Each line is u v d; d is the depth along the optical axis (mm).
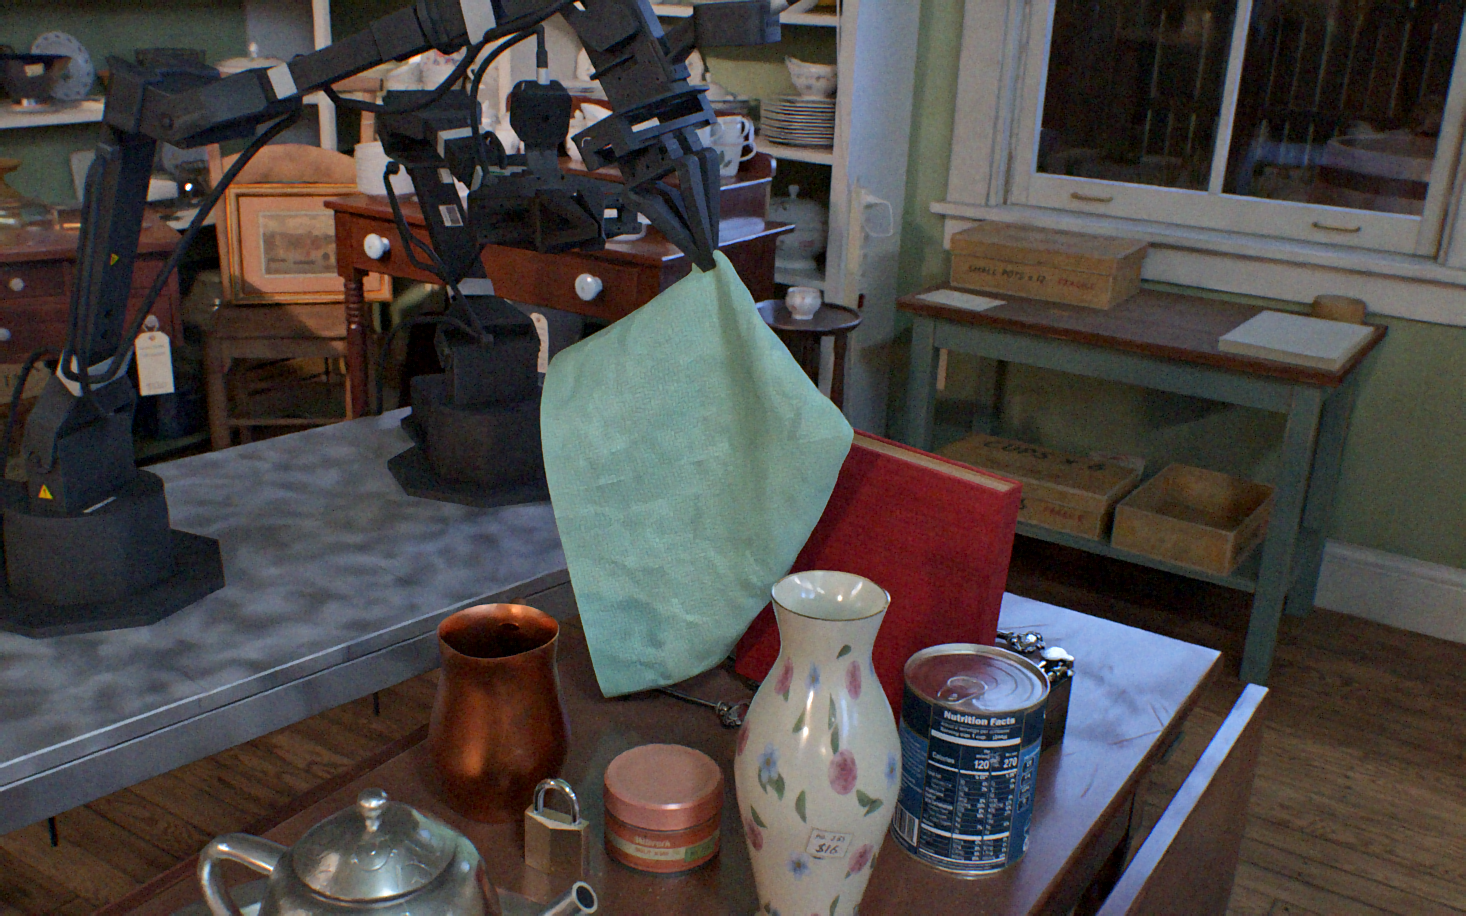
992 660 889
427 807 909
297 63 977
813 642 716
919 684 856
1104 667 1123
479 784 871
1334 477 2837
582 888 663
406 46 950
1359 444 2883
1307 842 2189
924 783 854
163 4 3737
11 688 1029
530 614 916
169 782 2238
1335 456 2824
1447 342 2741
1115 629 1188
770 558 953
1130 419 3138
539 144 1231
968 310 2762
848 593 759
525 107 1203
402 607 1176
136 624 1126
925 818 860
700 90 970
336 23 4158
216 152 3363
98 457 1161
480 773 868
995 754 832
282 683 1079
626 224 1238
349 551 1280
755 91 3440
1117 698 1076
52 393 1108
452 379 1428
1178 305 2866
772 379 903
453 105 1516
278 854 692
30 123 3206
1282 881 2092
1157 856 920
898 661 977
